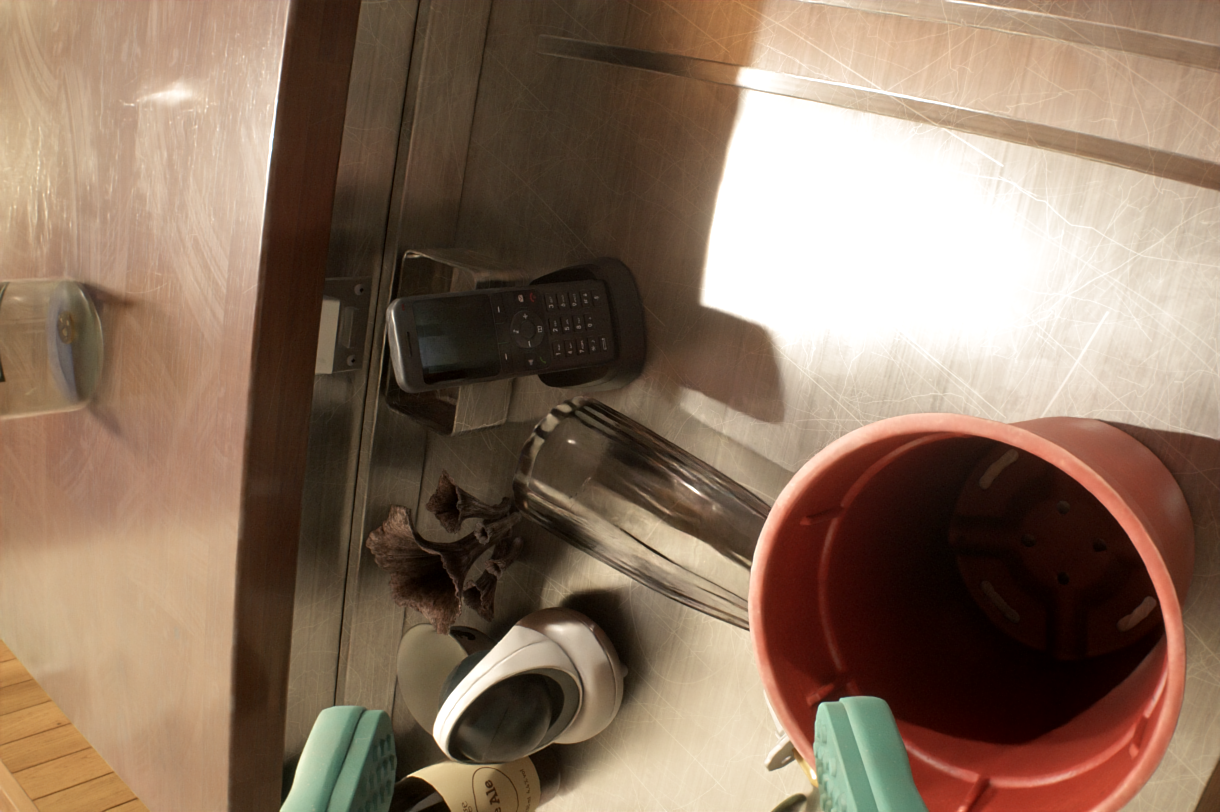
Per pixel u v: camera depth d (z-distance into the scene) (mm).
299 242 564
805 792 598
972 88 492
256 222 548
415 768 821
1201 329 441
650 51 600
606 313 618
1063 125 468
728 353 596
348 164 644
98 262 670
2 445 820
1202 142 430
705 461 615
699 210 597
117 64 630
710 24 577
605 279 617
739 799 628
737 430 599
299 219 559
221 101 558
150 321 632
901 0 504
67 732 2037
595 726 647
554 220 663
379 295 696
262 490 598
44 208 718
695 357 610
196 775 673
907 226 522
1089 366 474
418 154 670
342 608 765
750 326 585
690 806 652
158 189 610
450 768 662
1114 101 452
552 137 657
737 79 567
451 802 638
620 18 614
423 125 665
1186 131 434
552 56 649
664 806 665
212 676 638
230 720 633
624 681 673
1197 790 460
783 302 571
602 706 641
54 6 683
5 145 756
